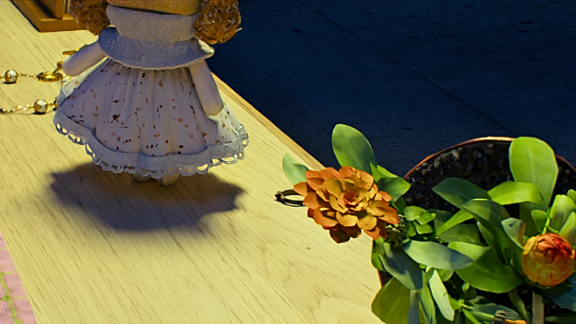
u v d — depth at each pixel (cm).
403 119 341.9
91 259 87.6
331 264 87.7
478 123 340.4
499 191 67.6
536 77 375.8
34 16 135.6
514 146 70.4
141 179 99.1
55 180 99.5
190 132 94.1
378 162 314.6
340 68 379.2
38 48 129.3
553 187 69.0
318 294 83.8
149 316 80.7
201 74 94.2
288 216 94.5
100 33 97.0
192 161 94.0
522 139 71.0
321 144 324.4
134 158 94.9
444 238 69.7
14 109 113.4
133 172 95.0
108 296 82.9
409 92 361.4
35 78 120.8
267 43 399.7
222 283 84.8
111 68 95.9
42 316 80.4
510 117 345.1
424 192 74.1
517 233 64.7
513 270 66.9
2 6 142.6
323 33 410.6
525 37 411.5
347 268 87.2
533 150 70.5
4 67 123.7
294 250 89.5
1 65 124.2
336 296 83.6
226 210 95.2
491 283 65.4
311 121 339.0
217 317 80.7
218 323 80.1
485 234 69.8
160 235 91.2
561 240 64.3
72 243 89.7
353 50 395.2
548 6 445.2
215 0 91.6
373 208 64.5
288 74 373.2
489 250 66.0
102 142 95.8
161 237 90.9
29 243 89.6
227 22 92.4
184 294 83.4
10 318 79.1
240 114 113.5
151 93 94.3
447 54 393.7
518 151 70.2
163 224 92.8
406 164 313.8
